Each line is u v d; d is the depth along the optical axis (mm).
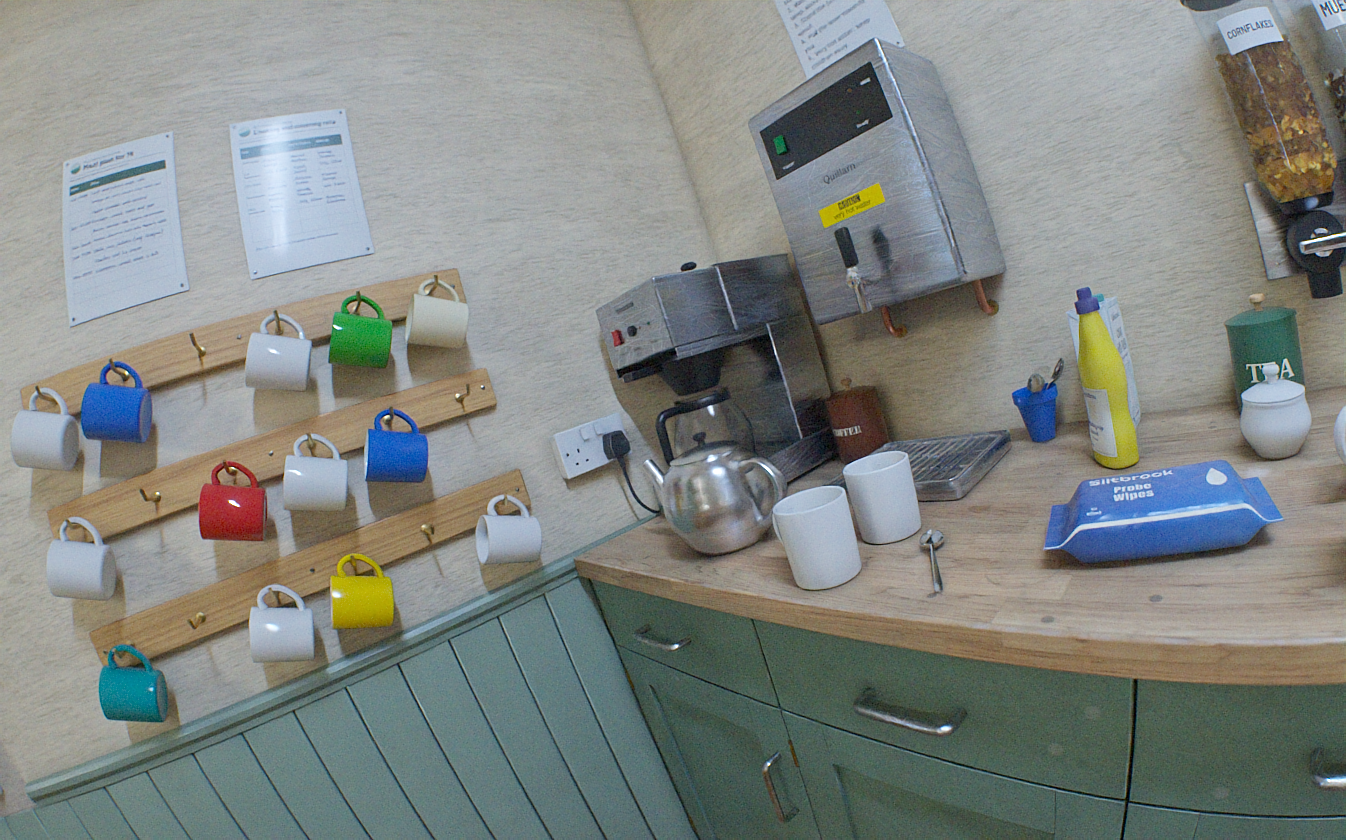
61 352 528
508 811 868
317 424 770
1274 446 404
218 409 690
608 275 1147
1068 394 813
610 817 985
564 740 957
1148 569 370
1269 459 418
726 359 1164
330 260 812
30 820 331
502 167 1021
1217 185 540
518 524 881
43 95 457
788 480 1038
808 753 670
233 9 687
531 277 1041
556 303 1068
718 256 1329
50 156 491
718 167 1237
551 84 1105
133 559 581
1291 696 224
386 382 859
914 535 629
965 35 737
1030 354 846
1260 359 486
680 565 795
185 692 596
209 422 679
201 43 656
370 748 751
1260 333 478
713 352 1004
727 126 1176
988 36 711
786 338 1078
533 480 1001
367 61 859
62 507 505
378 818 731
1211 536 334
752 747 790
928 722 498
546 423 1030
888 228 775
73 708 465
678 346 921
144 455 610
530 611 958
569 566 999
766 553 736
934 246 730
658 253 1232
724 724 832
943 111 770
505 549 854
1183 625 290
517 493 962
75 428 514
